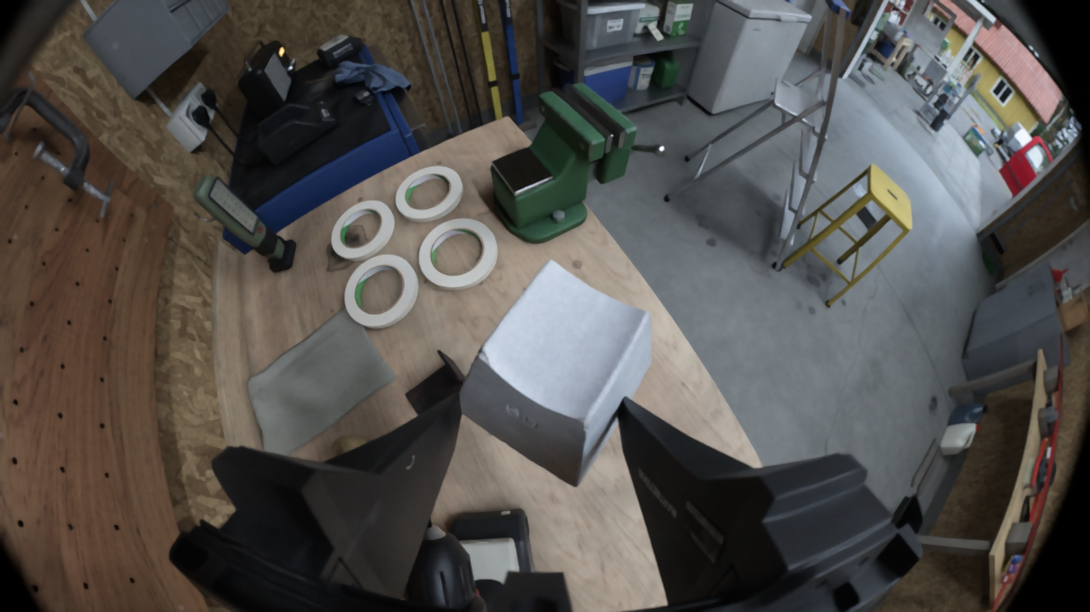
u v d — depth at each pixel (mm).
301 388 410
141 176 288
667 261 1452
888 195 793
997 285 1060
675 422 371
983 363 771
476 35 1357
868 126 1923
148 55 227
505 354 89
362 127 573
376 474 63
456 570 143
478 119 1848
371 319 440
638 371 119
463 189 541
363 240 515
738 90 1697
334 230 515
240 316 464
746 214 1535
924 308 1184
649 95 1802
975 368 842
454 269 479
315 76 727
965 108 2895
